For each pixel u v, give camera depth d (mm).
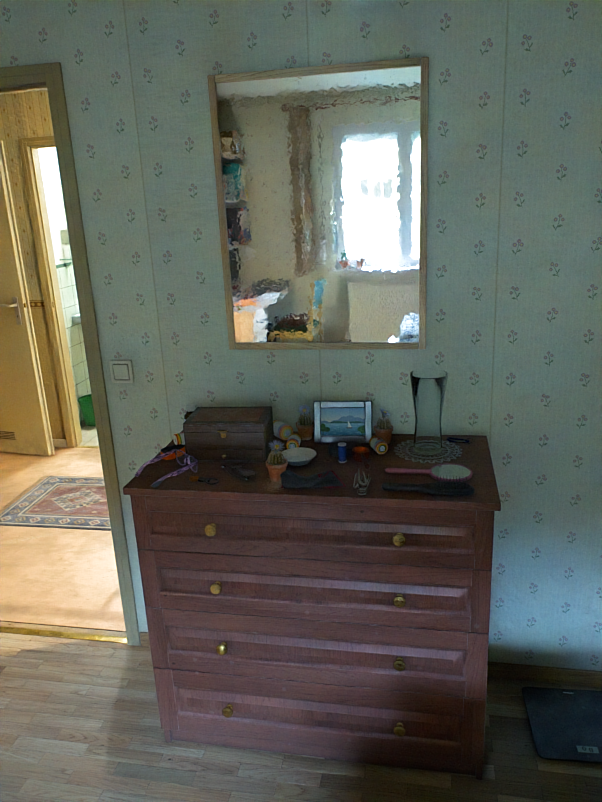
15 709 2296
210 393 2224
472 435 2090
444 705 1861
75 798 1941
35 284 4416
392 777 1960
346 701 1920
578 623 2223
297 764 2021
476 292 1964
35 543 3417
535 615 2244
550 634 2255
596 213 1840
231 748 2091
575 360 1969
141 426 2311
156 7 1894
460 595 1751
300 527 1778
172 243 2094
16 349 4387
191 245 2084
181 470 1849
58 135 2046
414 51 1805
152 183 2048
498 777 1943
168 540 1869
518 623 2265
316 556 1794
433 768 1973
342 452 1919
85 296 2191
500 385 2033
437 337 2026
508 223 1891
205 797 1924
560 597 2207
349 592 1810
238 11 1857
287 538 1803
